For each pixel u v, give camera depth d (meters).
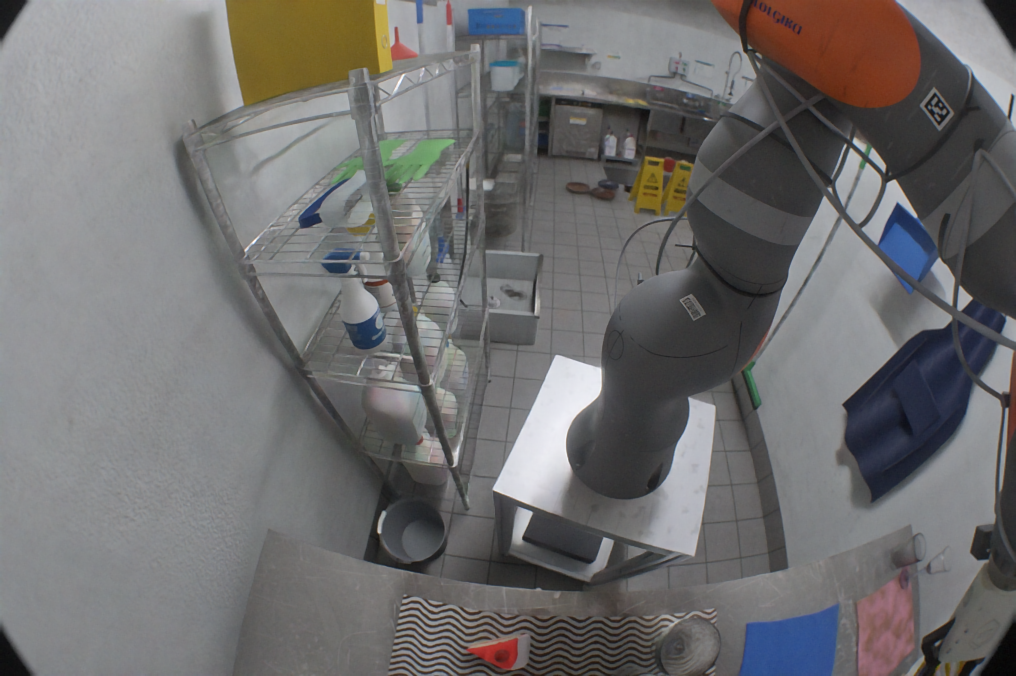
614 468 0.601
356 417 1.173
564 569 1.196
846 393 0.977
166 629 0.273
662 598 0.524
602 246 2.927
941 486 0.408
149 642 0.218
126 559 0.254
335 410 0.940
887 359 0.768
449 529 1.433
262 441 0.676
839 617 0.384
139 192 0.309
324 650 0.440
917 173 0.100
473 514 1.485
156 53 0.231
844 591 0.425
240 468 0.593
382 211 0.448
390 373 1.000
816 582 0.468
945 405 0.452
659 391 0.414
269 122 0.565
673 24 3.188
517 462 0.702
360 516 1.192
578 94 3.800
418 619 0.509
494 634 0.495
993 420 0.251
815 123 0.189
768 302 0.327
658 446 0.533
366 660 0.440
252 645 0.408
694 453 0.699
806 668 0.325
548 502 0.643
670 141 4.225
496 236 2.625
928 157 0.083
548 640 0.485
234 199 0.529
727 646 0.426
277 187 0.651
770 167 0.218
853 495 0.815
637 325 0.407
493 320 2.049
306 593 0.517
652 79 3.871
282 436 0.754
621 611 0.516
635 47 3.572
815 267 1.106
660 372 0.395
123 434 0.311
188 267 0.446
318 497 0.909
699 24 3.082
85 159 0.190
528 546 1.257
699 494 0.633
